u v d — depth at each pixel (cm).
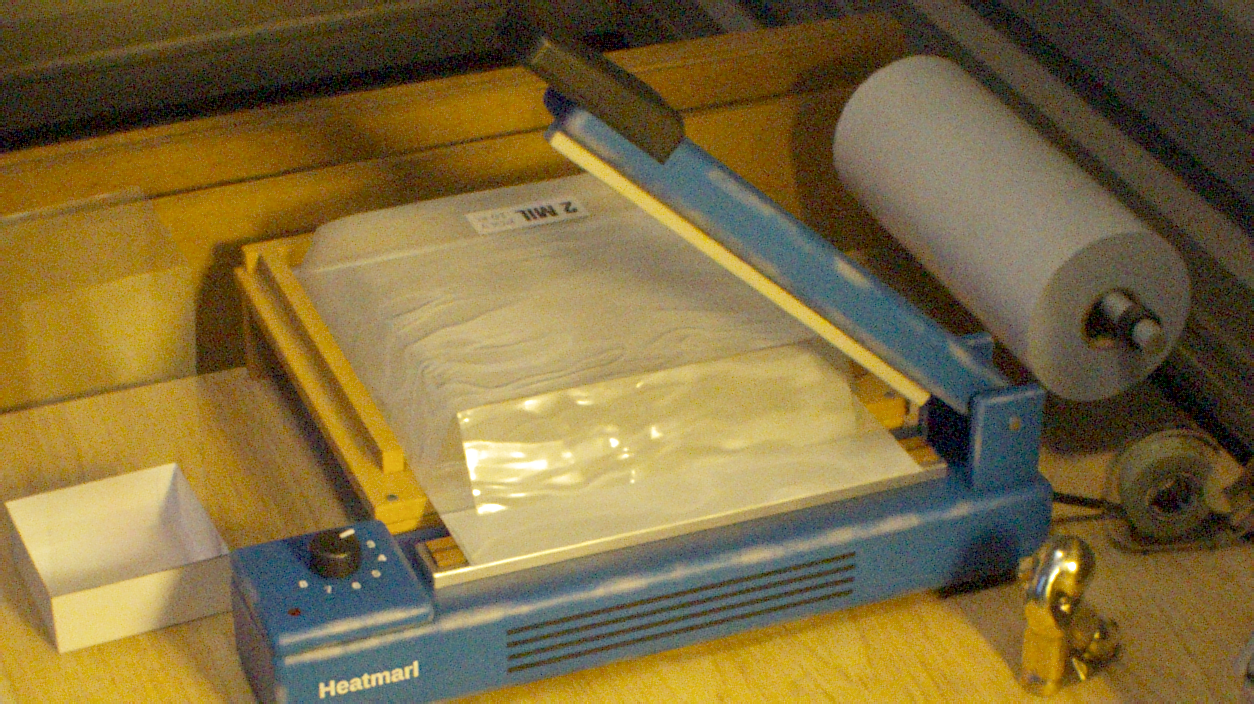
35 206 173.6
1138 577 157.5
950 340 149.3
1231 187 168.6
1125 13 172.2
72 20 239.0
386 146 180.4
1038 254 158.9
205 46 244.7
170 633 153.5
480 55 256.6
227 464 167.6
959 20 196.2
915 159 170.3
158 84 245.3
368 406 155.7
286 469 167.1
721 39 188.3
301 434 170.4
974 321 181.4
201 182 177.0
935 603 155.5
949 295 184.3
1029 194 162.3
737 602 149.8
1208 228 170.4
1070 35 179.7
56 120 243.6
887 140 173.0
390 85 255.7
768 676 150.0
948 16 197.2
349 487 165.5
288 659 141.3
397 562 145.7
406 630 143.2
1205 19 163.7
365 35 249.9
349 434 156.0
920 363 148.7
